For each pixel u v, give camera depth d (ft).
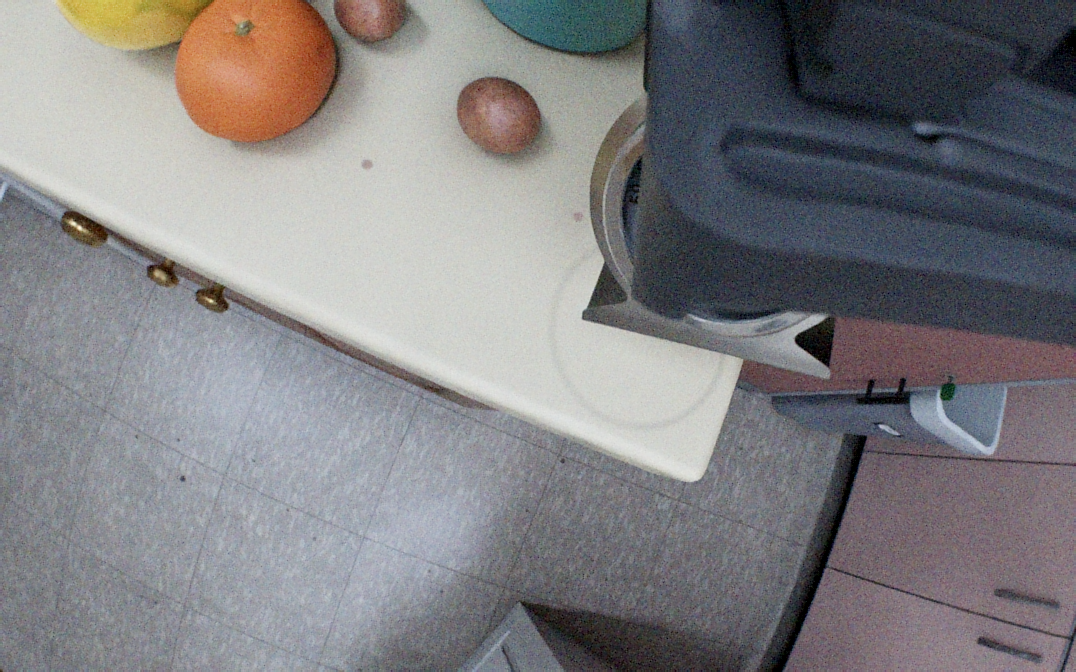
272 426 3.074
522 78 0.582
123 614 2.595
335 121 0.513
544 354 0.568
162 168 0.449
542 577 3.542
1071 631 1.873
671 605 3.826
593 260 0.593
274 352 3.108
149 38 0.373
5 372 2.410
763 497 4.136
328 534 3.132
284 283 0.489
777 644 4.117
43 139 0.394
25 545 2.364
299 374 3.152
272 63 0.389
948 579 2.823
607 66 0.618
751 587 4.057
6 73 0.365
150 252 1.851
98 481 2.637
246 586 2.923
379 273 0.520
